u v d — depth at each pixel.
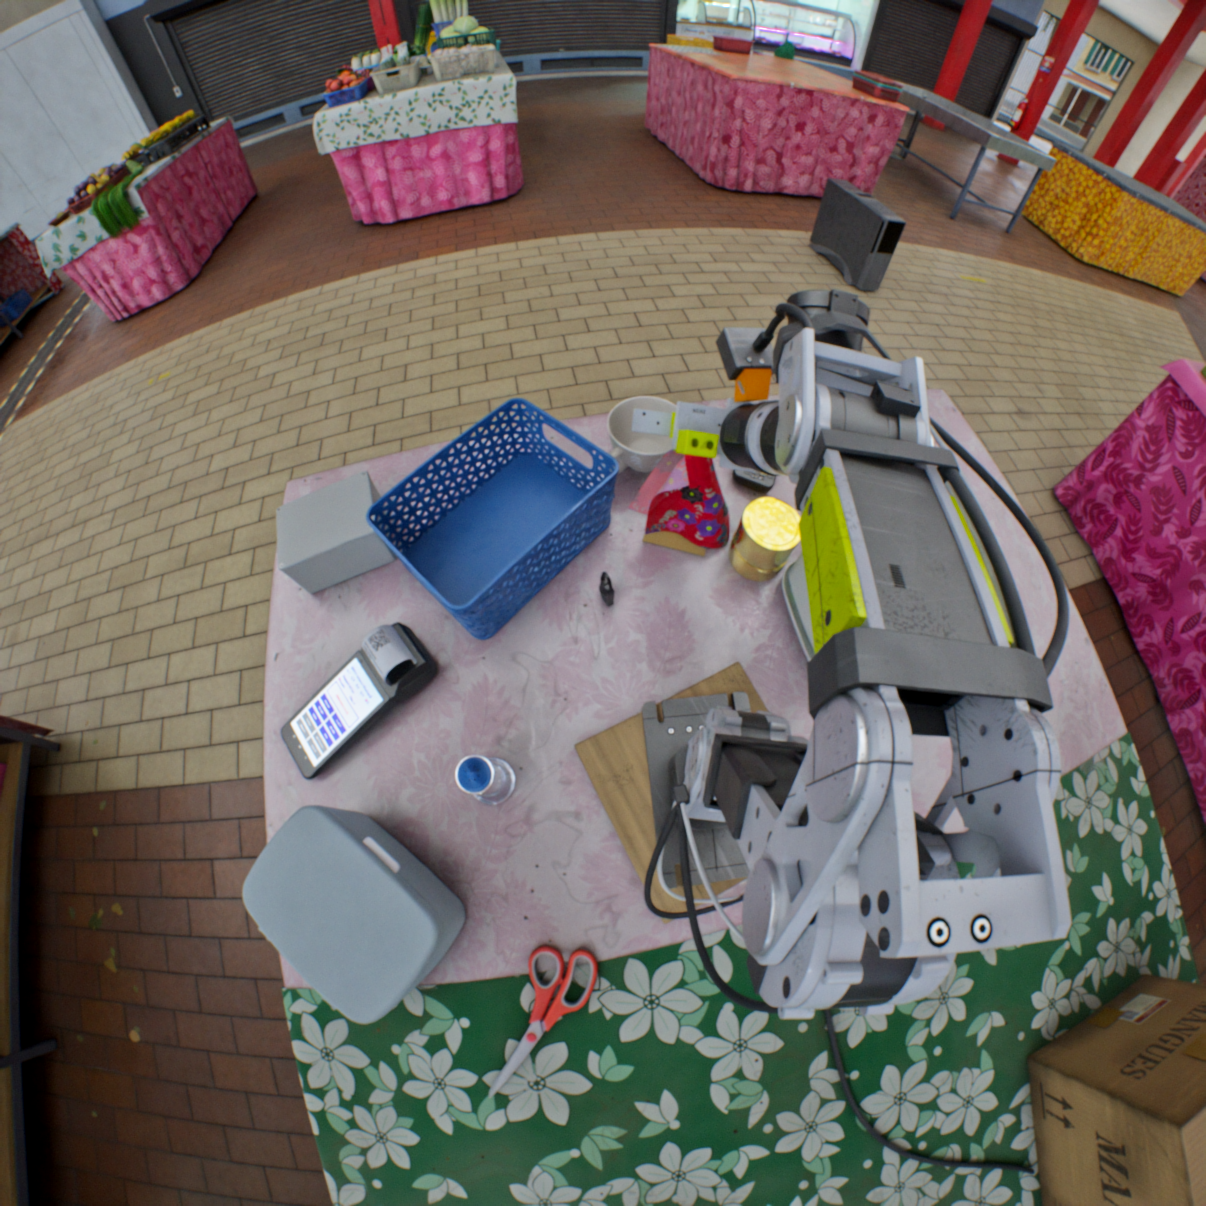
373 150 2.231
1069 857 0.480
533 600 0.641
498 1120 0.371
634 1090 0.393
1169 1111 0.190
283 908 0.370
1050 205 3.335
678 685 0.596
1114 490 1.436
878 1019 0.417
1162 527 1.250
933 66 5.280
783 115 2.411
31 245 2.590
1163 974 0.381
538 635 0.621
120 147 3.817
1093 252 3.209
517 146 2.578
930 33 4.727
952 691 0.136
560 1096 0.388
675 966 0.456
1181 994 0.310
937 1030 0.402
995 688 0.136
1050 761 0.119
